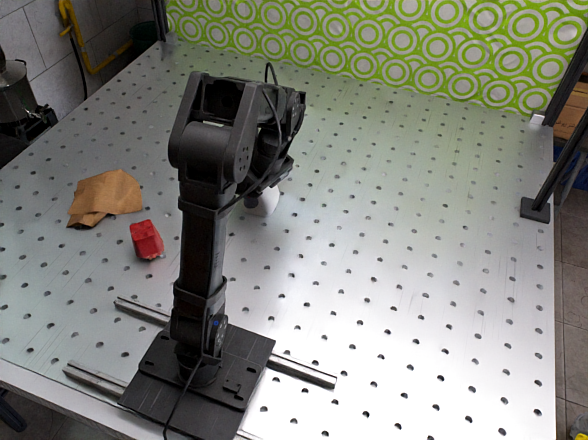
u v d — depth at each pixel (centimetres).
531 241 100.8
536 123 129.8
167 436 72.3
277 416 74.5
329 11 132.0
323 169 114.8
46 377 78.1
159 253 94.1
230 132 56.1
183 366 70.0
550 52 119.1
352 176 113.3
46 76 223.2
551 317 88.1
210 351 67.7
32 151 116.4
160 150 118.0
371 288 91.4
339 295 90.1
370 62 137.9
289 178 112.7
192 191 57.9
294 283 91.8
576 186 217.8
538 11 113.9
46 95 226.4
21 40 205.2
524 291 91.9
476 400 77.1
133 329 84.1
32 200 105.1
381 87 140.6
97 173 111.7
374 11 127.6
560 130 171.3
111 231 99.5
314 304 88.6
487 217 105.2
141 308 84.8
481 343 84.1
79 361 79.8
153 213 103.4
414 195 109.4
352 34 134.1
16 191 106.9
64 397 75.9
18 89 176.8
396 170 115.3
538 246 100.0
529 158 119.7
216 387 73.6
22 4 200.8
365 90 139.2
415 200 108.3
